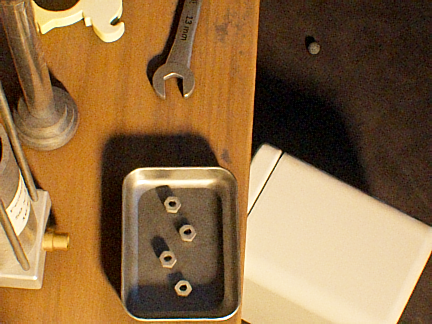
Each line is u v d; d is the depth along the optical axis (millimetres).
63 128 787
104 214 780
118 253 770
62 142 792
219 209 782
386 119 1781
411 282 1410
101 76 819
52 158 794
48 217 767
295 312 1453
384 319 1387
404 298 1402
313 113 1781
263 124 1770
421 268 1421
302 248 1418
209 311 754
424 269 1691
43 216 749
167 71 816
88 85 816
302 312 1437
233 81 821
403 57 1824
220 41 833
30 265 735
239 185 791
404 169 1751
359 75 1809
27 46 677
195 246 772
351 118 1780
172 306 755
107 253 769
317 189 1449
